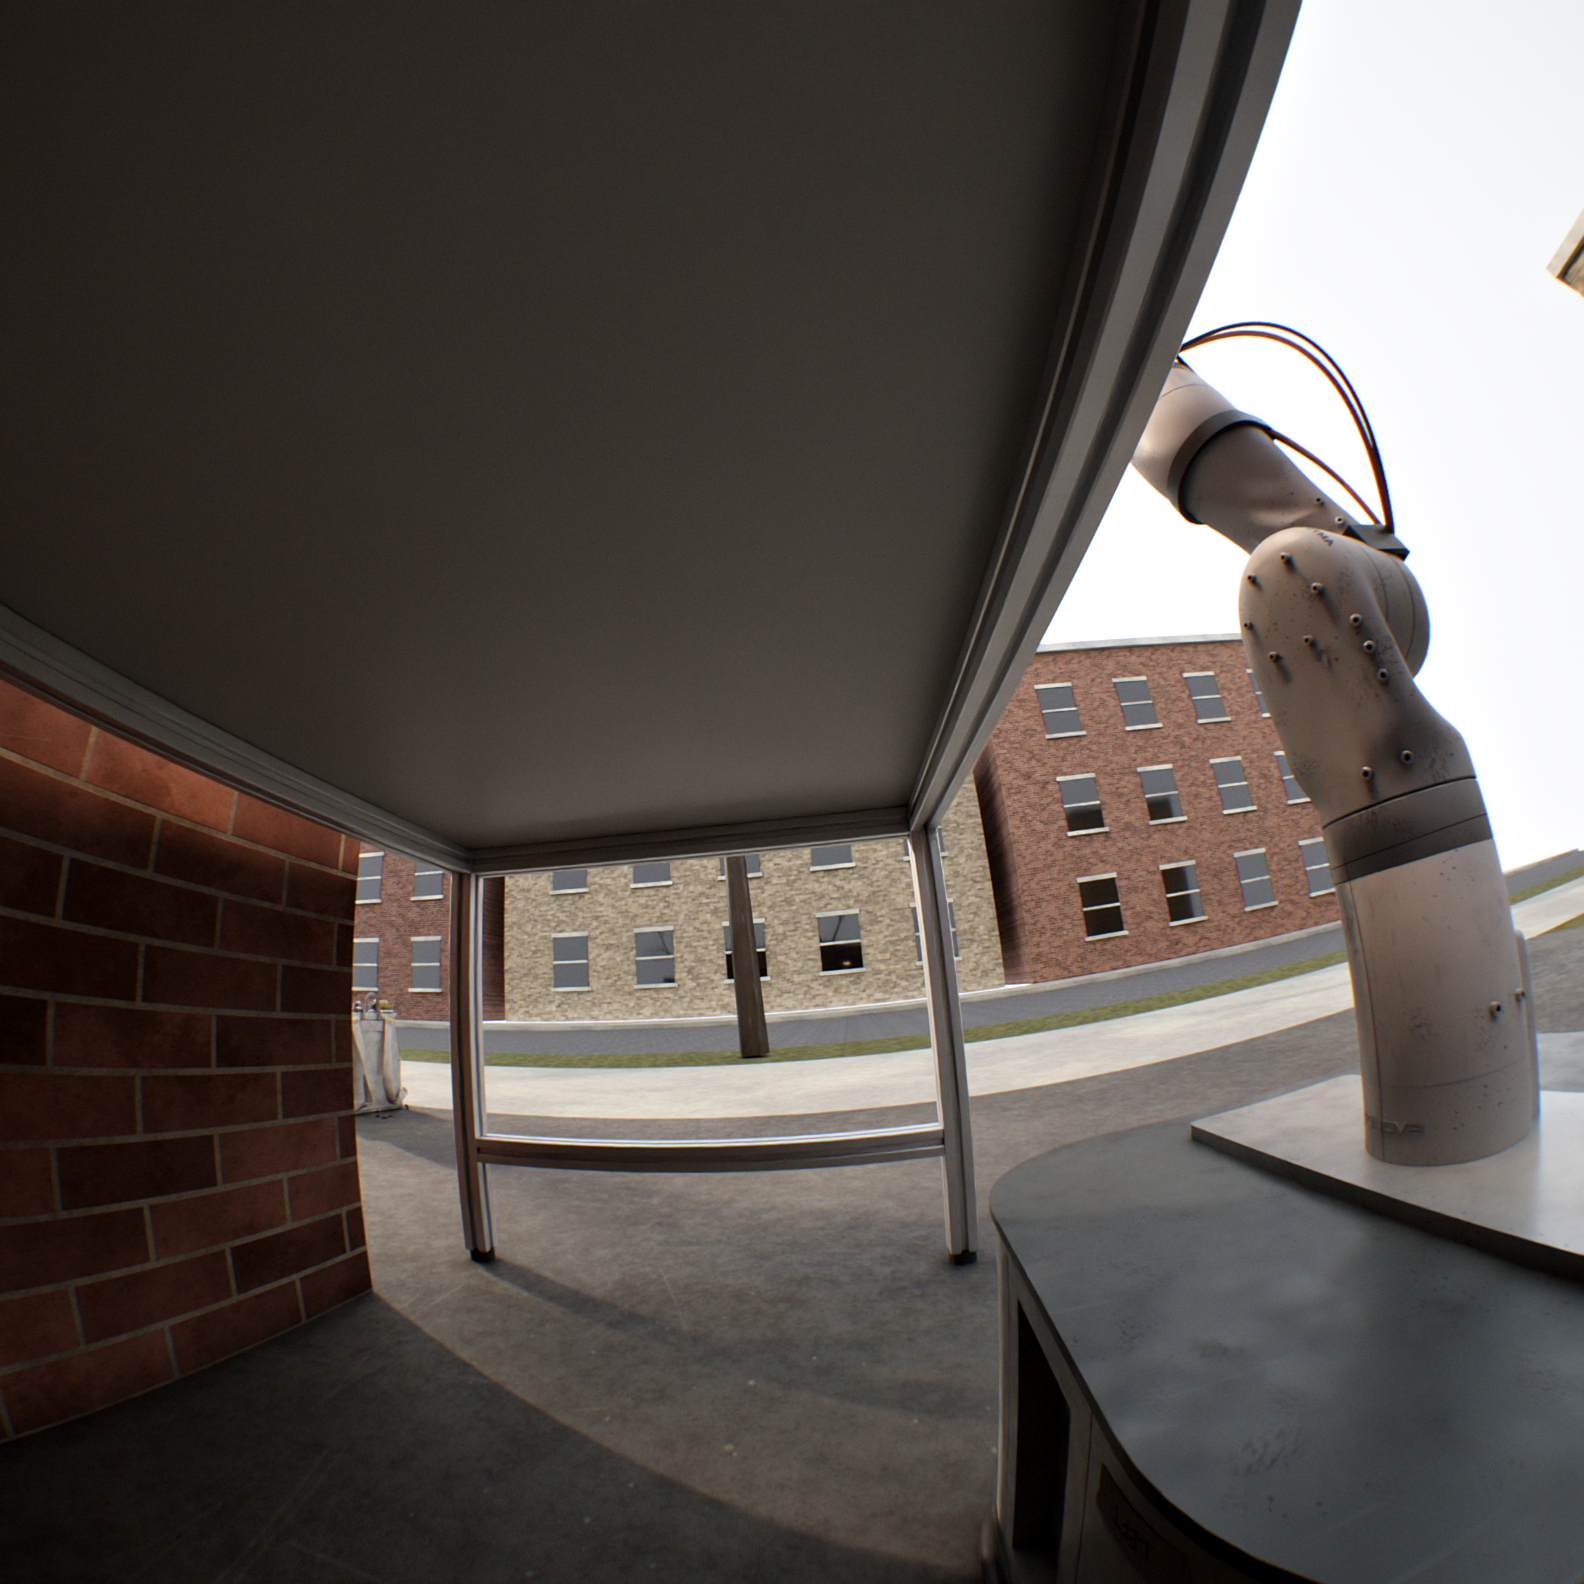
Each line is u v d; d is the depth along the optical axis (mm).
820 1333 605
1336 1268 136
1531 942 1601
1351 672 219
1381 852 206
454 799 777
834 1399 462
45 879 354
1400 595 214
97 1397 218
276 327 179
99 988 396
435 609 401
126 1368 265
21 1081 286
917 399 273
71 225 89
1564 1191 84
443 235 166
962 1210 780
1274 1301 135
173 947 500
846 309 224
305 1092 652
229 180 111
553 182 156
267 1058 603
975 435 296
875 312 225
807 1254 862
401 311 193
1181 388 326
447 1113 2164
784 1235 955
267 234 139
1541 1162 107
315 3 65
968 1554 231
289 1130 606
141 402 182
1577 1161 91
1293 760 266
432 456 275
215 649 388
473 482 299
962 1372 478
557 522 340
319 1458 285
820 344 242
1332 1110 272
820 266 203
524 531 343
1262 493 303
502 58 106
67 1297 246
